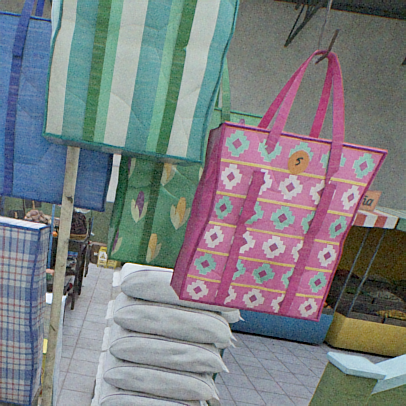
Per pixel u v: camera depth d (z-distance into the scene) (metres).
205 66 0.580
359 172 0.620
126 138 0.621
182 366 2.661
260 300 0.709
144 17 0.552
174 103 0.593
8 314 0.860
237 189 0.633
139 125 0.606
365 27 8.945
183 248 0.740
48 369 0.928
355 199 0.635
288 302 0.703
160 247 0.837
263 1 8.910
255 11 8.995
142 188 0.797
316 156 0.615
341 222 0.649
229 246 0.671
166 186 0.791
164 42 0.572
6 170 0.800
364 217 5.504
